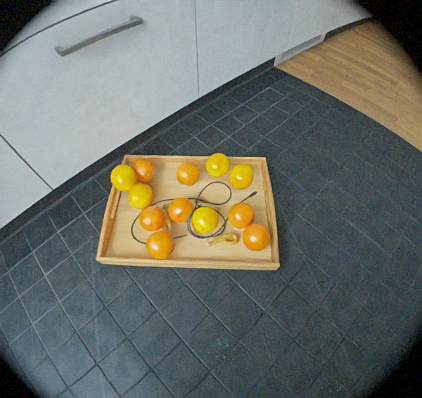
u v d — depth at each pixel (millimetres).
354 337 514
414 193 729
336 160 805
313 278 595
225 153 825
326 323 536
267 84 1050
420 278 577
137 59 556
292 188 744
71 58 441
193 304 568
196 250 628
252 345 518
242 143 850
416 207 700
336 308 553
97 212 707
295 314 551
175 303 570
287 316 549
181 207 613
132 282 597
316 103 978
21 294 575
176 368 495
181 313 558
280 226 675
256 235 568
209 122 912
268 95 1004
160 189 734
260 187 733
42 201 677
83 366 491
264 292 580
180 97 759
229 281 596
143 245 638
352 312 546
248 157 762
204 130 888
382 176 768
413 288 565
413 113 971
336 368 481
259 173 762
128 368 493
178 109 791
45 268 615
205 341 524
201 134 877
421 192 731
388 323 524
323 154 821
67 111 515
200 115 935
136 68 572
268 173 713
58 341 518
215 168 699
